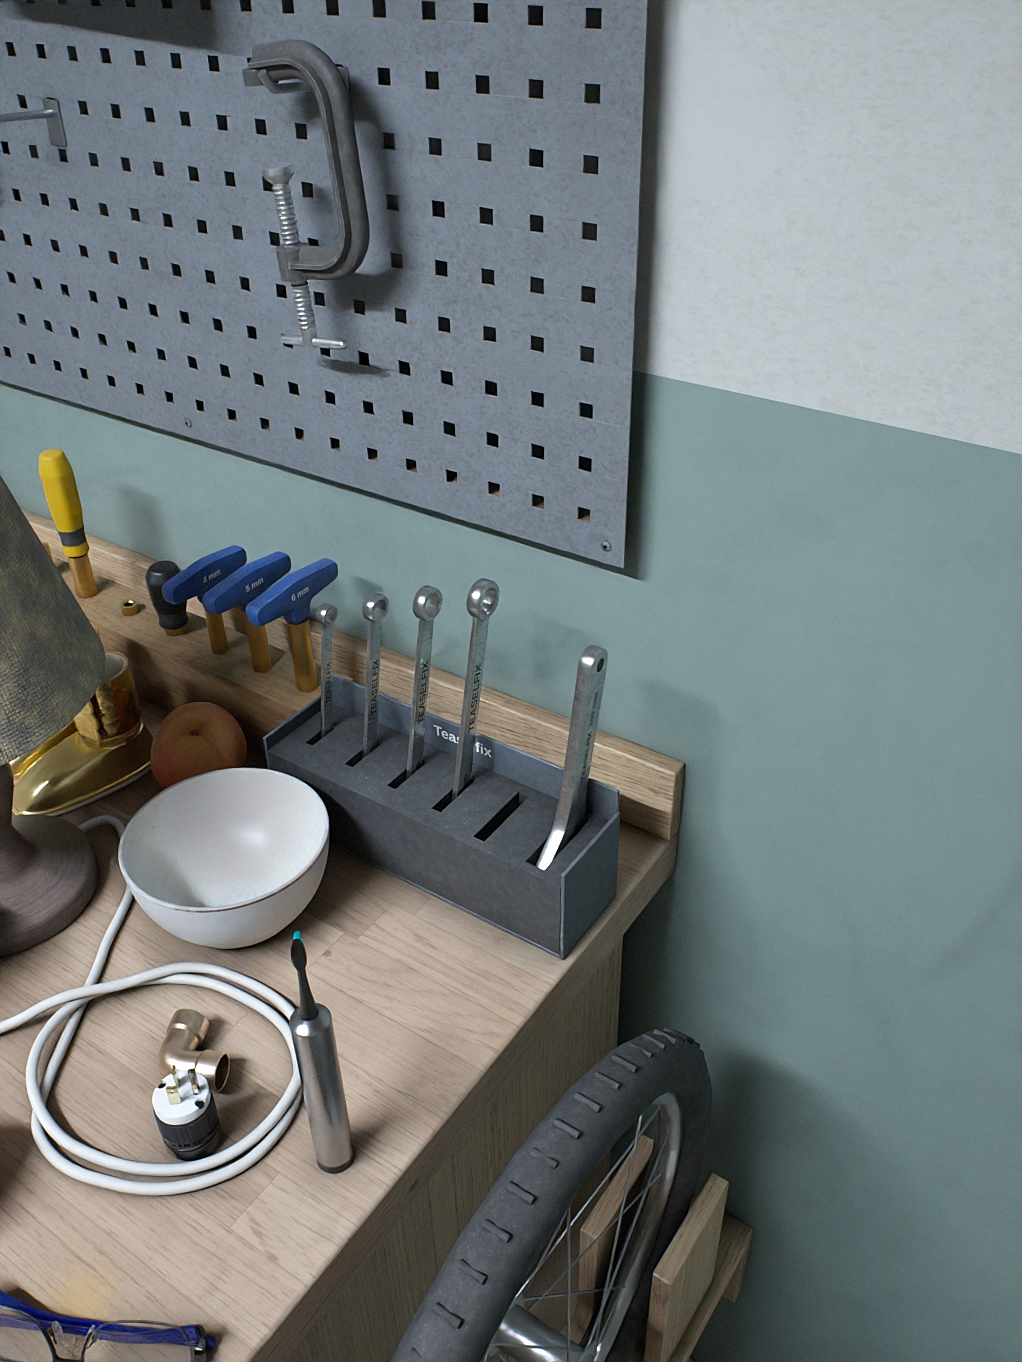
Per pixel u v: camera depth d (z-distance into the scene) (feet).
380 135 2.436
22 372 3.619
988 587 2.240
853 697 2.542
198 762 3.017
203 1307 2.042
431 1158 2.355
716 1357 4.340
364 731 2.937
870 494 2.285
